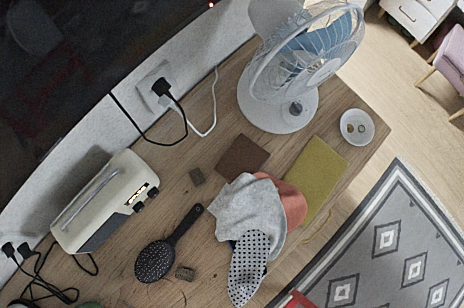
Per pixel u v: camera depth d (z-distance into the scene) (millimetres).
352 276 1543
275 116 799
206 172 791
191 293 723
